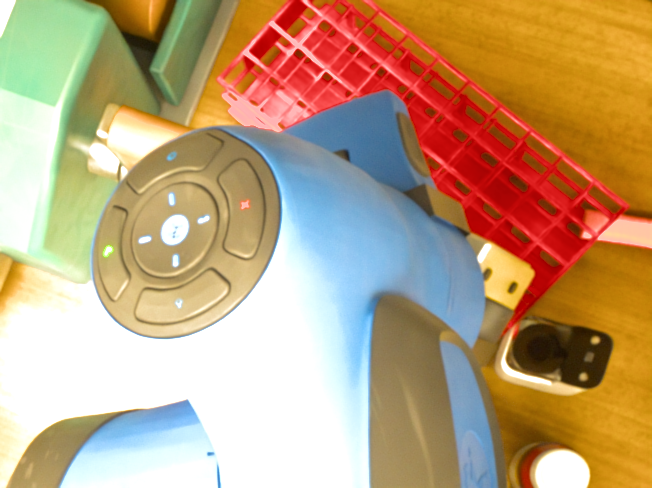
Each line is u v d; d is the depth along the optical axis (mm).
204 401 368
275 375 357
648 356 762
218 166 361
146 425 422
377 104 491
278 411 359
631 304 766
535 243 714
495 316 526
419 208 448
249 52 765
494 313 526
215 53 839
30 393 867
